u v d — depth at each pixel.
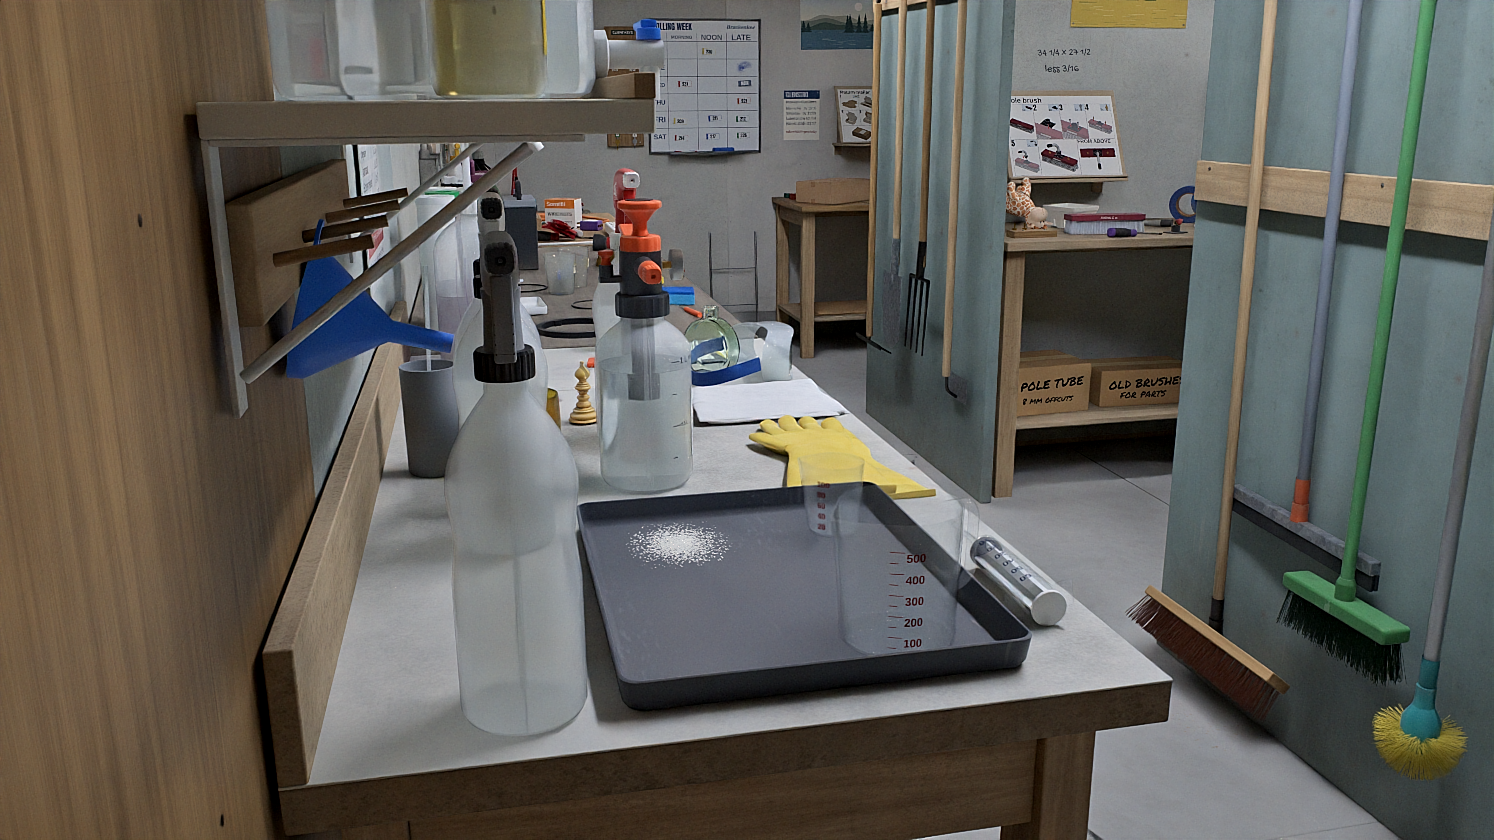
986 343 3.747
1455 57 1.885
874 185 4.547
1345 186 2.118
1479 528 1.898
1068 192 4.295
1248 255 2.348
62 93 0.424
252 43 0.805
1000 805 0.863
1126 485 4.050
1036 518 3.738
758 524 1.127
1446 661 1.981
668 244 6.336
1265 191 2.337
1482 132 1.844
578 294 2.483
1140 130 4.296
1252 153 2.306
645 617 0.926
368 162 1.534
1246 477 2.487
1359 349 2.138
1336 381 2.202
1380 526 2.114
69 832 0.387
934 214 4.109
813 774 0.821
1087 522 3.700
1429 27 1.861
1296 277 2.294
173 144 0.578
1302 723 2.356
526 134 0.642
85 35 0.454
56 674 0.385
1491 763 1.900
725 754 0.765
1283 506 2.374
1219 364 2.555
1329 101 2.173
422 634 0.907
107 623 0.438
